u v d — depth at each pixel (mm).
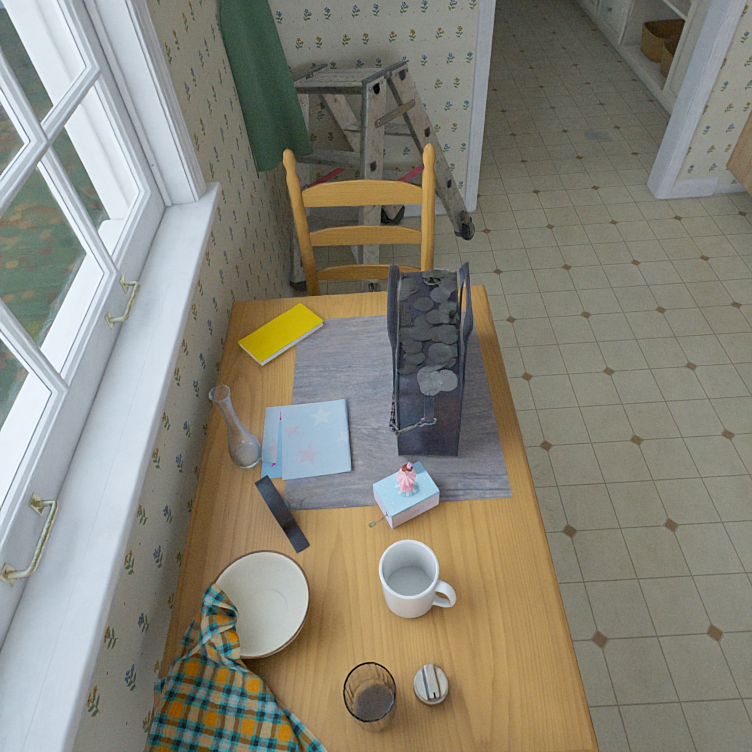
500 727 724
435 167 2149
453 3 2060
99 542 720
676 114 2496
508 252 2522
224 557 893
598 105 3394
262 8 1614
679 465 1778
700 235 2526
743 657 1415
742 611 1486
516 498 932
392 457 996
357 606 832
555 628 798
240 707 742
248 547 902
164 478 972
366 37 2136
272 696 747
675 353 2081
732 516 1658
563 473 1781
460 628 804
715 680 1385
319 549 893
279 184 2326
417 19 2096
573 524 1669
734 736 1309
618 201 2732
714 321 2176
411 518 918
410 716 737
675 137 2516
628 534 1640
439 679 747
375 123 1838
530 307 2283
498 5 4641
